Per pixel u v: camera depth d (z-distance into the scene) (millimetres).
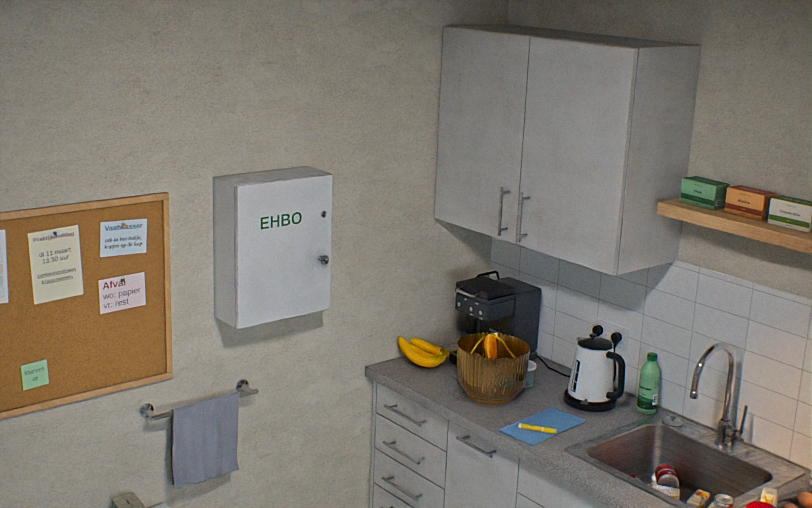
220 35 3241
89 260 3124
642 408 3594
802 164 3135
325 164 3605
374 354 3949
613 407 3629
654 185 3355
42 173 2987
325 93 3537
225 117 3317
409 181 3862
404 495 3911
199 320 3429
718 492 3363
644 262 3415
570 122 3377
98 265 3146
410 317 4023
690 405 3566
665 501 3021
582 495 3202
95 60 3009
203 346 3461
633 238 3349
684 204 3295
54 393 3150
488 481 3531
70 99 2989
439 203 3928
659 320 3617
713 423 3503
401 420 3860
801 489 3124
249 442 3672
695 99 3389
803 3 3063
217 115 3298
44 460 3194
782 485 3141
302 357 3735
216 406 3449
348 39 3546
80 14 2951
